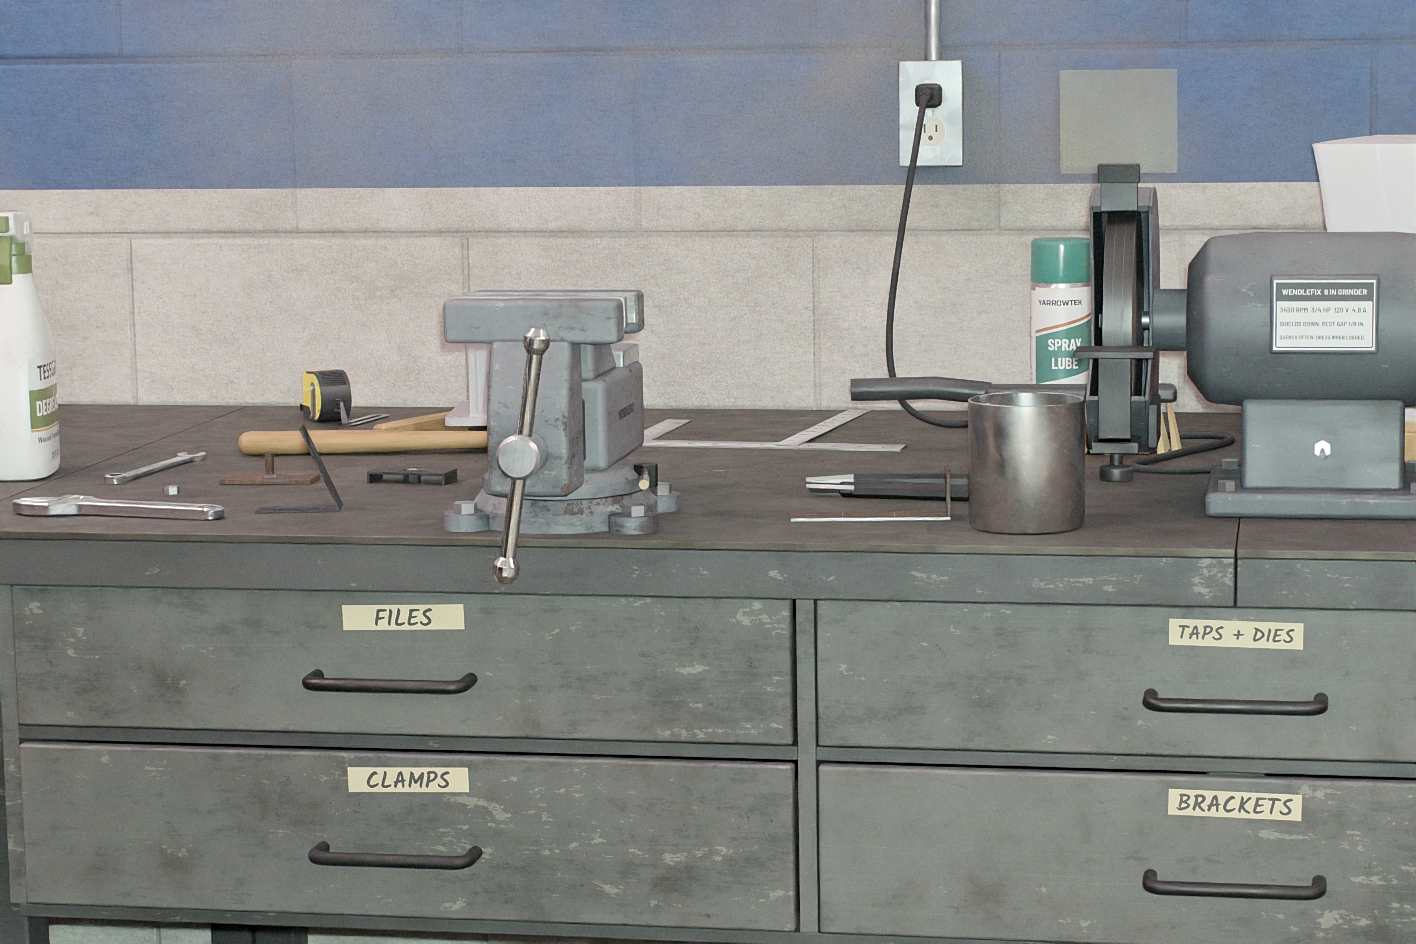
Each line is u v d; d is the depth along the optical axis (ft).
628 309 8.850
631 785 8.935
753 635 8.805
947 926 8.823
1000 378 11.445
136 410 11.823
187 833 9.208
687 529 8.887
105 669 9.181
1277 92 11.117
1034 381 10.905
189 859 9.218
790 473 9.933
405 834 9.083
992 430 8.686
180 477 10.066
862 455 10.309
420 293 11.804
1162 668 8.605
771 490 9.586
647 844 8.952
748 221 11.533
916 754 8.802
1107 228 8.966
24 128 11.999
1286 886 8.503
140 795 9.218
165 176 11.922
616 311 8.620
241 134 11.843
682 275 11.608
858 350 11.527
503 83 11.628
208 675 9.124
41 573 9.082
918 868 8.814
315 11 11.721
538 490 8.665
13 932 9.486
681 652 8.851
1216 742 8.607
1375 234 8.961
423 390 11.857
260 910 9.202
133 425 11.384
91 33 11.894
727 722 8.856
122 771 9.217
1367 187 9.753
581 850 8.991
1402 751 8.517
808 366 11.570
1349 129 11.090
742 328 11.596
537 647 8.927
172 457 10.531
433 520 9.120
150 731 9.218
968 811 8.764
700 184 11.547
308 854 9.036
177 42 11.837
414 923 9.152
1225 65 11.136
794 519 8.987
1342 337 8.808
